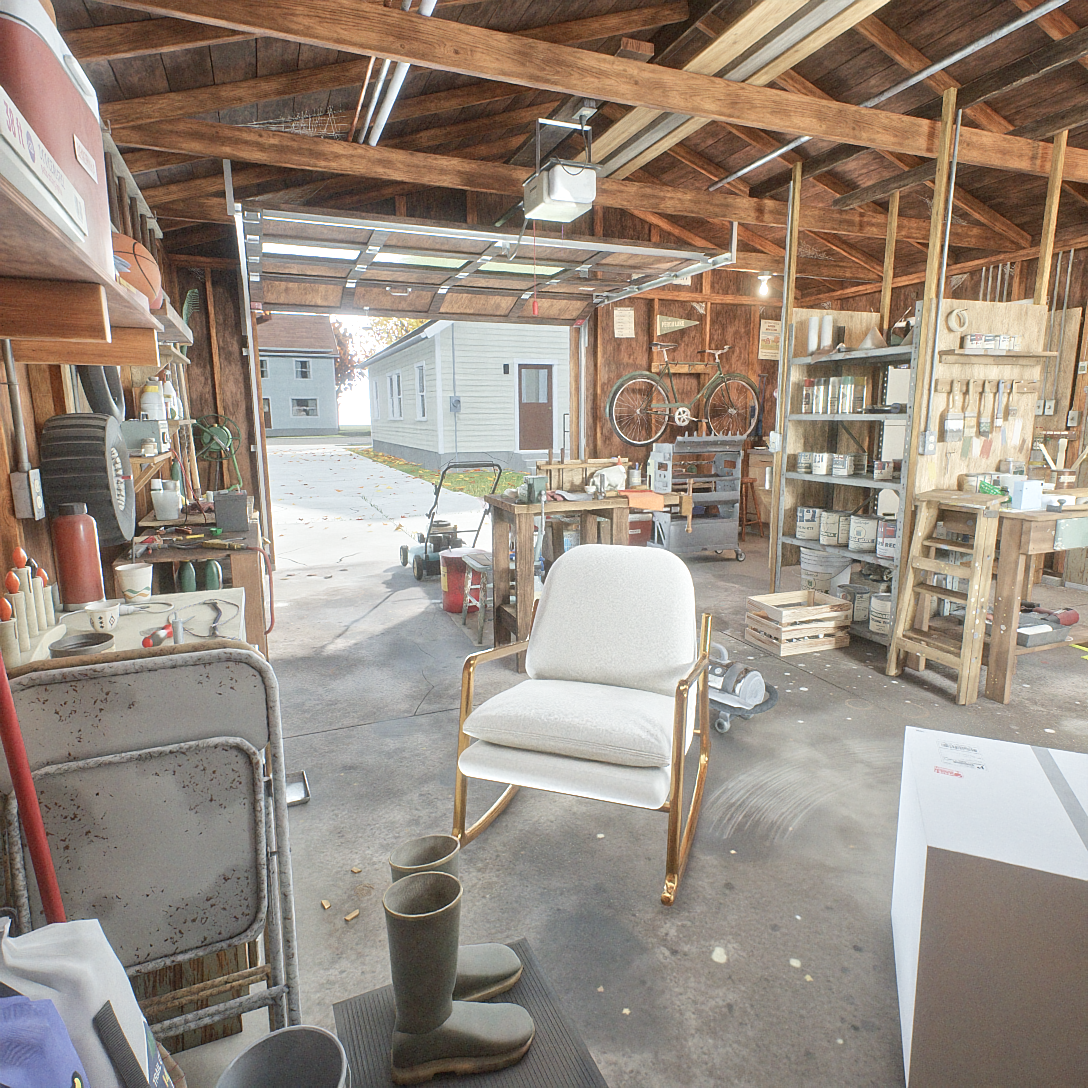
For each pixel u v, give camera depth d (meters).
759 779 2.452
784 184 4.134
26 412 2.020
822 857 2.026
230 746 1.256
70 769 1.154
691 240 6.834
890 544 3.621
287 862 1.305
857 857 2.027
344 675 3.454
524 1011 1.452
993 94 2.991
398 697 3.179
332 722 2.927
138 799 1.204
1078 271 4.976
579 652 2.236
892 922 1.761
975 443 3.509
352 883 1.925
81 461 1.808
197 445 5.504
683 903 1.838
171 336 2.682
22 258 0.951
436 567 5.462
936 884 1.248
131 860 1.203
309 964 1.647
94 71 2.755
